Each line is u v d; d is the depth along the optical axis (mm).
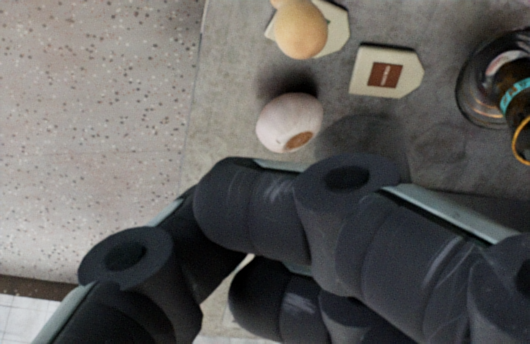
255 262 105
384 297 66
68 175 1756
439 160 528
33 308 2069
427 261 62
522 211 567
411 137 504
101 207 1874
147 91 1539
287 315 95
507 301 52
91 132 1633
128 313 83
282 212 81
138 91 1537
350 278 72
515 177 552
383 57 432
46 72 1467
